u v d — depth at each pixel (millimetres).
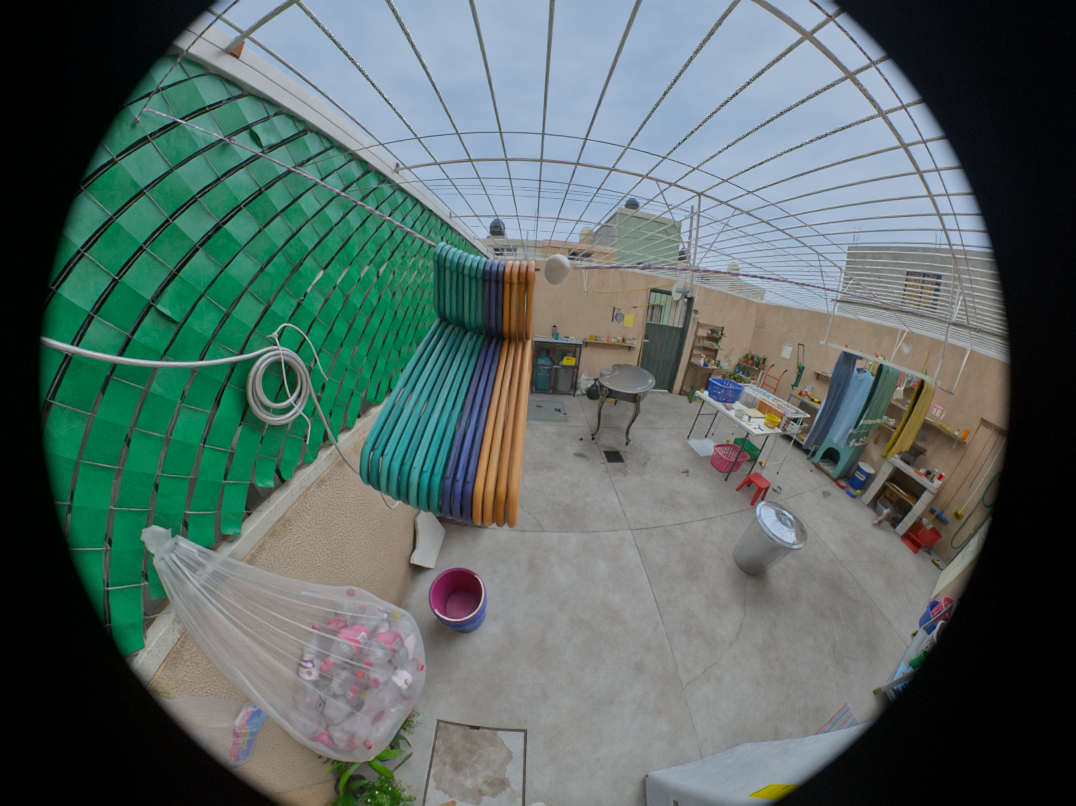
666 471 2285
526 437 2876
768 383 3473
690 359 4155
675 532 1546
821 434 1240
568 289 3819
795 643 470
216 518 298
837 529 1044
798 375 2759
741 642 644
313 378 605
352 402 812
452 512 166
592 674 698
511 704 566
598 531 1629
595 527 1667
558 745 378
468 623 783
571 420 3333
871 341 1388
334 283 644
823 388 2243
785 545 825
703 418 3484
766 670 428
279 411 476
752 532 1104
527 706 559
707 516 1647
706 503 1793
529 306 271
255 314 374
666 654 728
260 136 214
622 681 641
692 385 4422
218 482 267
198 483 218
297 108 253
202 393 252
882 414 760
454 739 379
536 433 2973
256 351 378
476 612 801
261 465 399
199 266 207
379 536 902
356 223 682
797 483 1782
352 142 495
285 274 444
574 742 386
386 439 177
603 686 632
